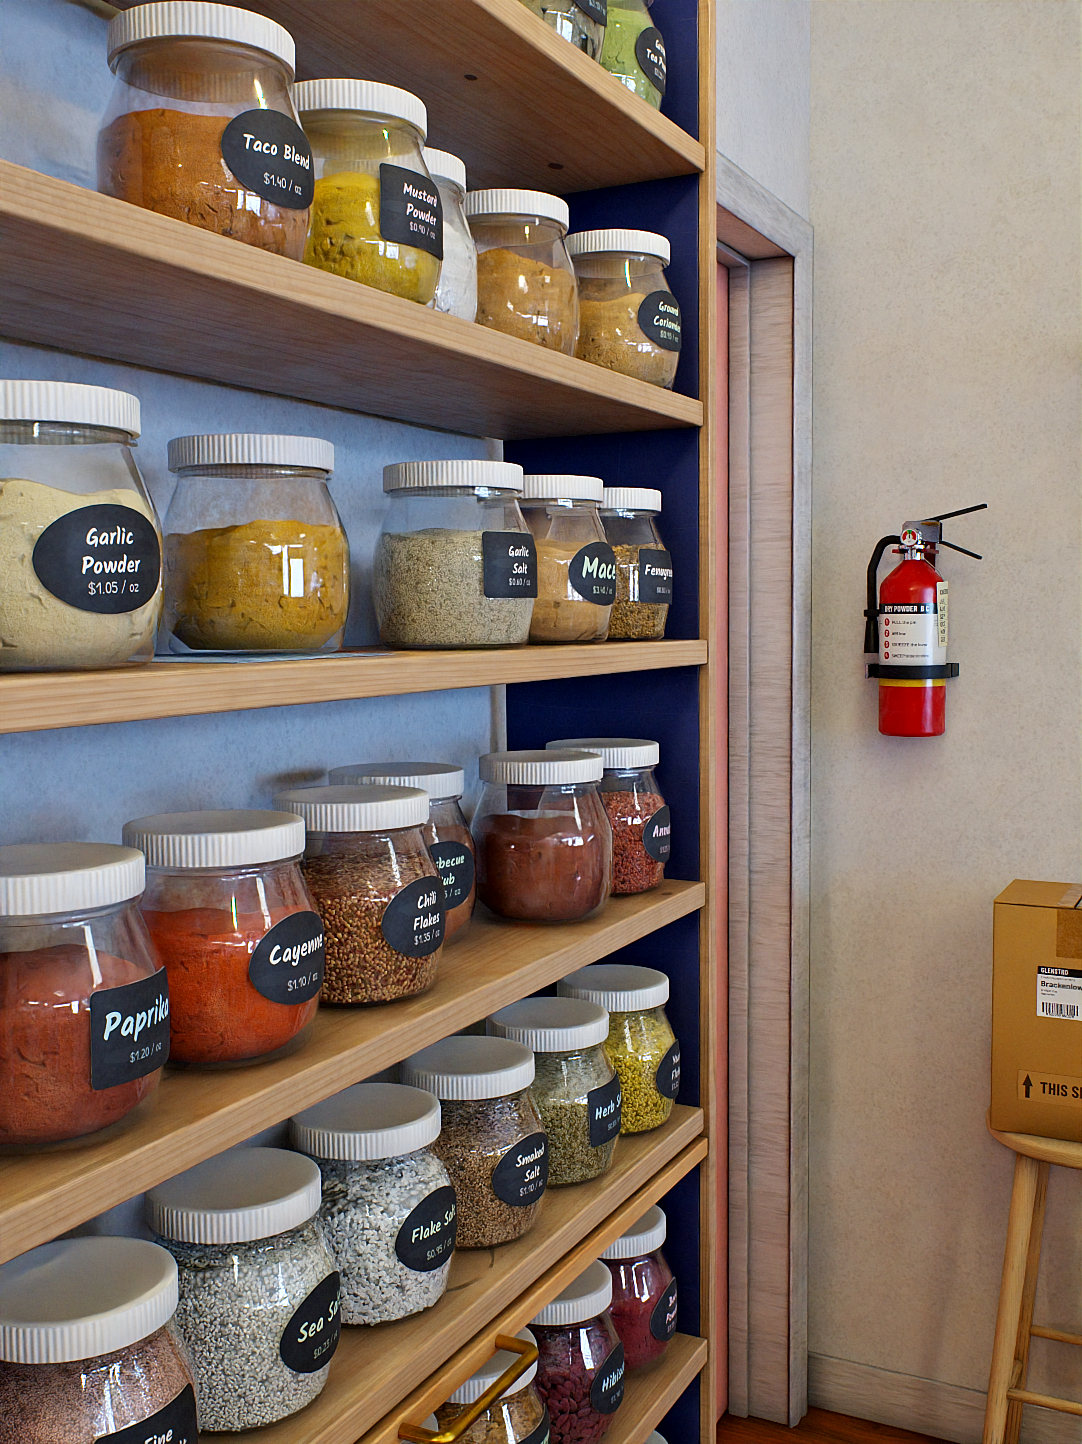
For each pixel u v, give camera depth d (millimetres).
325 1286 898
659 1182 1333
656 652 1295
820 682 2527
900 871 2486
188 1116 771
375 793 1020
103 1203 703
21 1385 754
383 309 901
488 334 1018
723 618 2473
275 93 898
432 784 1129
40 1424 725
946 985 2464
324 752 1269
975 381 2370
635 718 1450
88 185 1004
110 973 723
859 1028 2540
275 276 805
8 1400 741
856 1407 2581
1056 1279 2415
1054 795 2360
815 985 2571
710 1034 1439
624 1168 1290
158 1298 758
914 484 2428
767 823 2496
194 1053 844
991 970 2427
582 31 1169
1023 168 2312
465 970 1081
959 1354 2500
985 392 2364
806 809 2505
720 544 2450
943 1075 2477
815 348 2488
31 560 689
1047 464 2328
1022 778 2381
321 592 937
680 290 1396
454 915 1143
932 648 2332
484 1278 1079
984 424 2368
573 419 1332
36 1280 776
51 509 692
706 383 1390
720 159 2042
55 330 896
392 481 1092
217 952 830
